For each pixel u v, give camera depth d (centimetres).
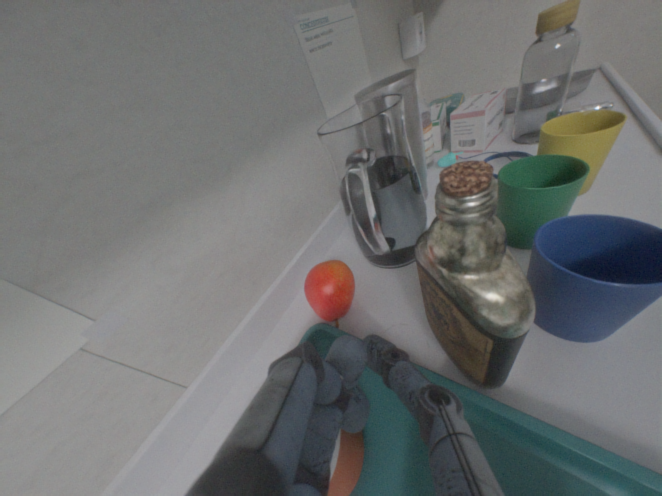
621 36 50.3
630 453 13.7
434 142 52.4
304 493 8.1
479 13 58.5
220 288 26.2
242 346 28.1
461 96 65.3
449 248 11.2
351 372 10.4
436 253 12.1
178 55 20.6
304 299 34.1
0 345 14.4
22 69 14.1
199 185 23.2
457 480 6.2
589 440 14.6
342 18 38.8
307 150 35.5
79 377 17.6
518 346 12.5
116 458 20.0
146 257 20.3
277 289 31.8
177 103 21.0
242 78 25.7
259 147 28.5
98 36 16.6
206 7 22.0
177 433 22.8
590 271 19.2
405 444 17.6
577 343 18.5
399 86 28.2
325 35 35.9
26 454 15.8
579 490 13.3
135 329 20.2
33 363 15.6
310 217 37.7
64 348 16.7
